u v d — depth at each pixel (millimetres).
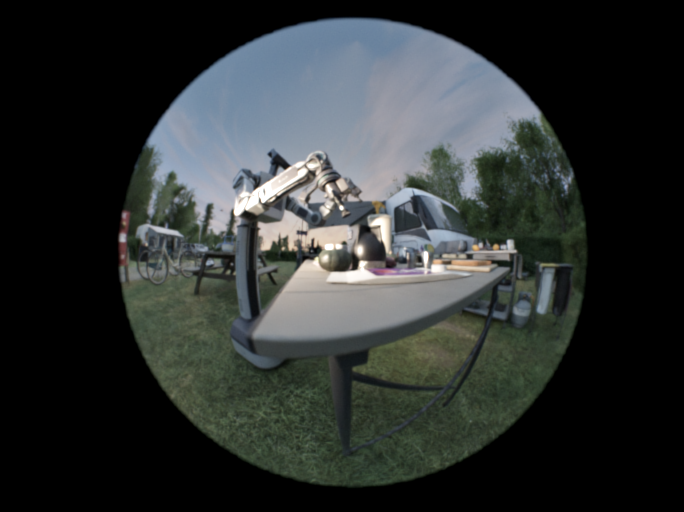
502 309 767
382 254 275
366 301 95
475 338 676
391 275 166
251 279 712
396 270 216
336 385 82
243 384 301
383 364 665
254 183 485
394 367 623
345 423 78
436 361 590
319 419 249
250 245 710
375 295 111
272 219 726
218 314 870
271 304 76
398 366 626
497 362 303
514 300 983
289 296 96
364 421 252
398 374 554
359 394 418
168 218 6825
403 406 312
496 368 269
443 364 540
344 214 304
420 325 65
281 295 96
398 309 78
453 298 85
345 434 76
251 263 719
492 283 122
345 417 79
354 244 291
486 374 276
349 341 51
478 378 287
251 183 456
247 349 458
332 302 91
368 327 57
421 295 104
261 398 265
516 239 2200
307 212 833
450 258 1487
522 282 1580
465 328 876
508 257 676
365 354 62
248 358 464
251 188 431
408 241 3138
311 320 61
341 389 81
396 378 523
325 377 538
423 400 315
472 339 675
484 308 962
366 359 63
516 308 552
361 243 276
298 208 858
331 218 5529
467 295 88
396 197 3578
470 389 251
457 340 747
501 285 825
